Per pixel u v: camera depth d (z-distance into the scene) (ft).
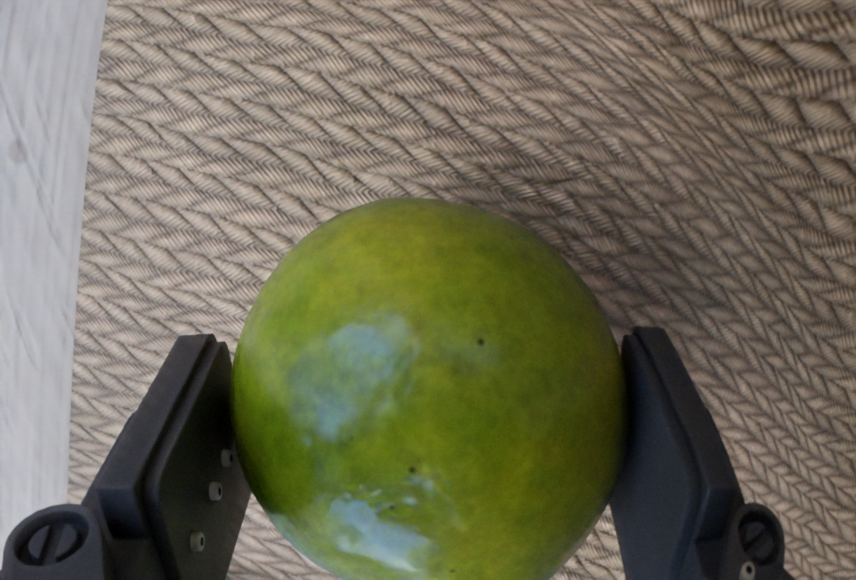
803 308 0.272
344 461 0.282
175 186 0.414
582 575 0.452
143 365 0.489
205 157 0.398
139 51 0.373
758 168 0.245
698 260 0.314
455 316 0.255
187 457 0.307
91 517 0.271
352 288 0.274
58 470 0.586
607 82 0.283
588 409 0.257
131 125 0.401
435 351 0.255
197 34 0.357
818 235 0.244
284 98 0.364
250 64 0.359
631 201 0.318
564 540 0.282
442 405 0.256
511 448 0.255
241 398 0.321
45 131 0.433
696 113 0.253
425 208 0.283
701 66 0.231
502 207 0.354
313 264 0.293
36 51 0.403
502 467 0.258
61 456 0.577
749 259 0.288
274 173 0.390
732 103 0.233
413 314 0.260
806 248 0.252
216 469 0.347
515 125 0.325
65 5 0.379
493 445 0.256
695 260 0.315
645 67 0.258
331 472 0.287
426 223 0.275
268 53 0.352
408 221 0.279
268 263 0.421
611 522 0.424
